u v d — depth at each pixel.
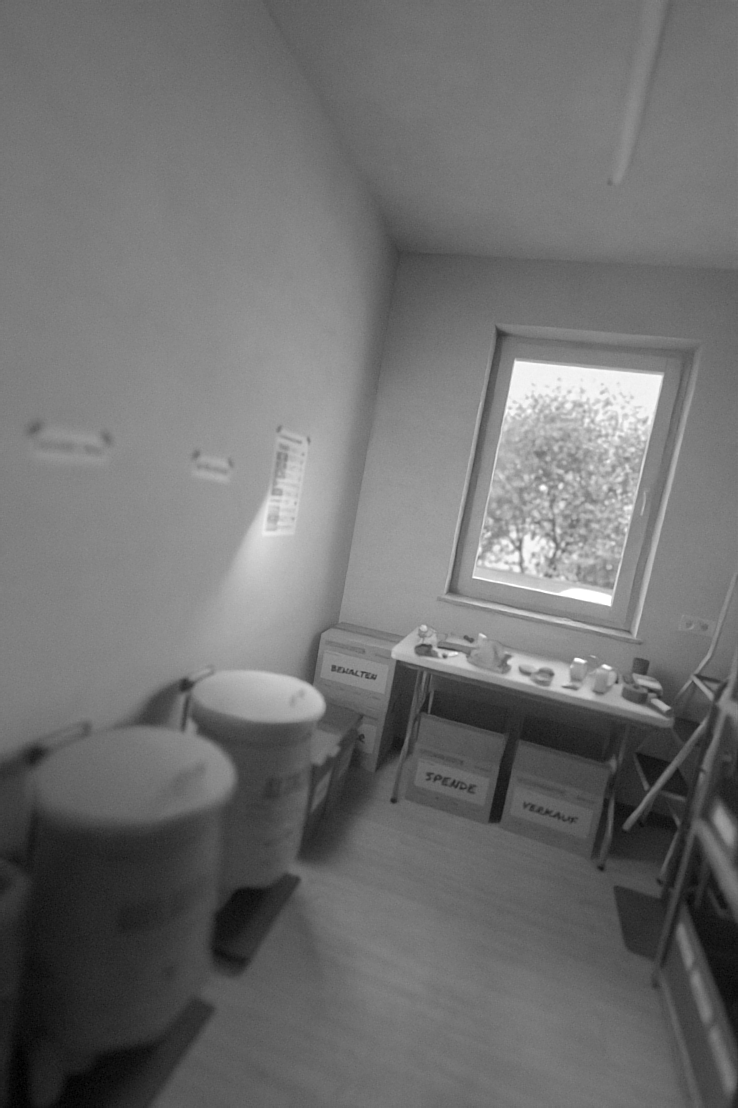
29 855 1.280
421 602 3.183
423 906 2.036
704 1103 1.383
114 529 1.429
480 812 2.634
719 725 1.751
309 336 2.245
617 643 2.899
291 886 1.975
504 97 1.791
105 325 1.274
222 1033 1.457
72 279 1.169
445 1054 1.502
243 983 1.609
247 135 1.622
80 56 1.087
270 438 2.108
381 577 3.240
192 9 1.331
